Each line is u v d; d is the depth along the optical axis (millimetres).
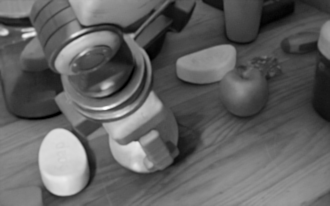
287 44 770
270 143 606
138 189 546
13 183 556
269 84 717
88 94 362
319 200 535
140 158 521
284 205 518
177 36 849
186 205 524
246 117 652
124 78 361
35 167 579
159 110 399
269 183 548
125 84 377
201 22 893
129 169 546
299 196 528
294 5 908
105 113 386
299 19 901
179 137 620
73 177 516
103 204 528
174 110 669
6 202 485
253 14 790
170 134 539
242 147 601
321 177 551
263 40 831
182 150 600
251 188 542
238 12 784
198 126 639
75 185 521
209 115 658
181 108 673
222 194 536
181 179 558
